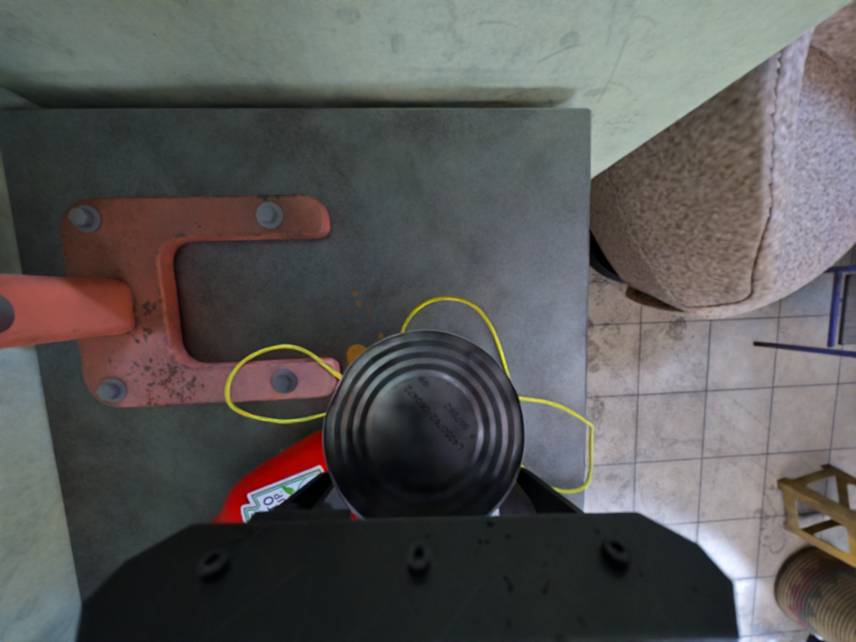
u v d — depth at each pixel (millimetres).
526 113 245
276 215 223
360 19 183
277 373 237
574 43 206
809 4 183
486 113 243
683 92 263
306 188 241
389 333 257
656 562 50
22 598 231
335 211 244
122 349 230
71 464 252
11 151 226
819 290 1223
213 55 206
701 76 243
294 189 240
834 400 1280
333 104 263
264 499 217
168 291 233
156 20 179
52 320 174
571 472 280
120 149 230
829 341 1006
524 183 250
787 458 1296
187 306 245
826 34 651
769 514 1320
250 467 262
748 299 629
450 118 241
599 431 1231
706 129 522
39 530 243
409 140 241
